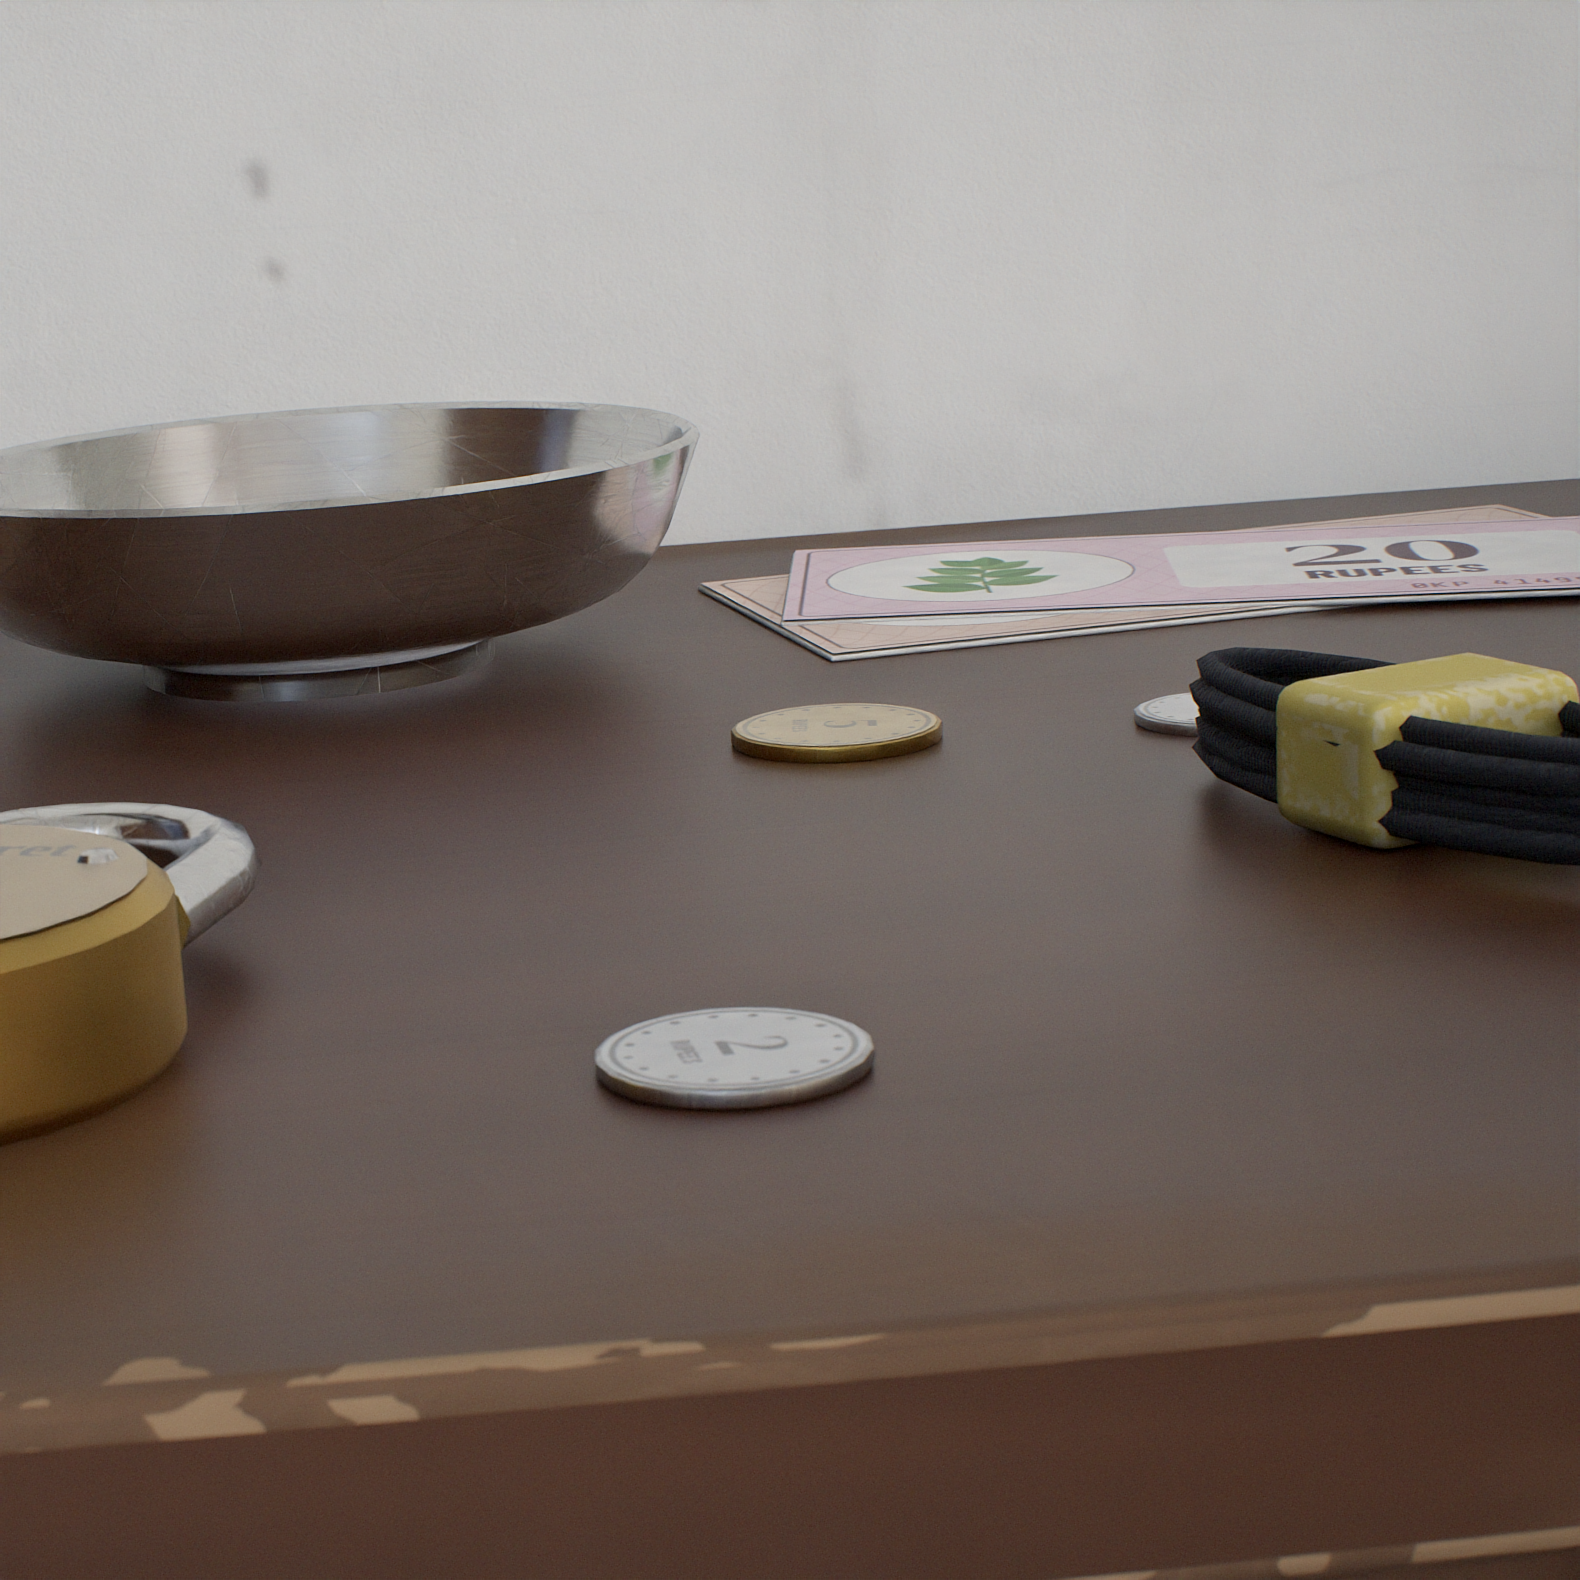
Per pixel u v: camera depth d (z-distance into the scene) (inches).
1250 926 11.59
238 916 12.75
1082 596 17.91
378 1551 8.29
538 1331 8.42
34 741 16.41
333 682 16.94
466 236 20.89
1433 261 21.22
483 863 13.30
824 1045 10.36
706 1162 9.59
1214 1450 8.34
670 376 21.16
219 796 14.87
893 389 21.25
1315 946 11.29
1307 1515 8.40
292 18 20.51
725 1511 8.32
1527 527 19.16
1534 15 20.87
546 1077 10.49
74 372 20.97
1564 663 15.64
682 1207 9.23
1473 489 21.24
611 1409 8.23
